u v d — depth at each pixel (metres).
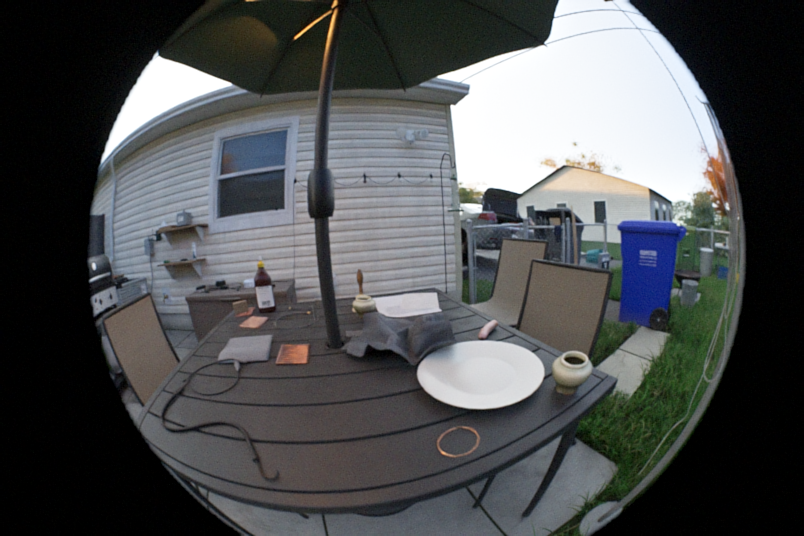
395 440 0.294
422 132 2.537
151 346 0.455
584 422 0.754
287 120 2.218
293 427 0.296
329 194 0.573
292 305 0.995
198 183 1.916
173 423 0.175
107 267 0.556
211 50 0.507
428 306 0.955
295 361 0.520
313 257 2.501
